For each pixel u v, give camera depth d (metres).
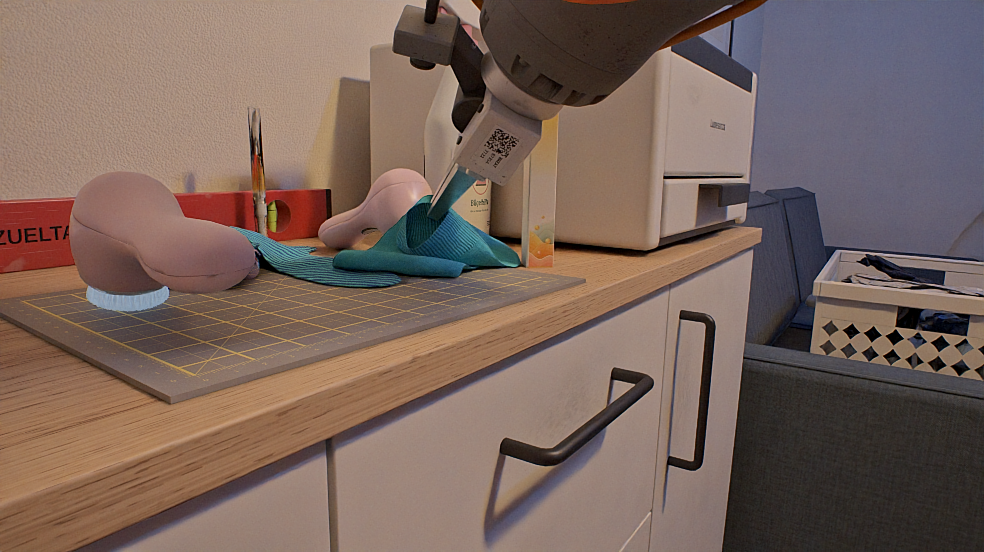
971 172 2.311
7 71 0.468
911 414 0.913
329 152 0.751
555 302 0.381
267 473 0.221
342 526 0.257
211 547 0.205
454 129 0.577
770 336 1.414
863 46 2.454
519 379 0.367
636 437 0.560
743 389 1.049
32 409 0.200
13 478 0.156
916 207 2.430
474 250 0.463
